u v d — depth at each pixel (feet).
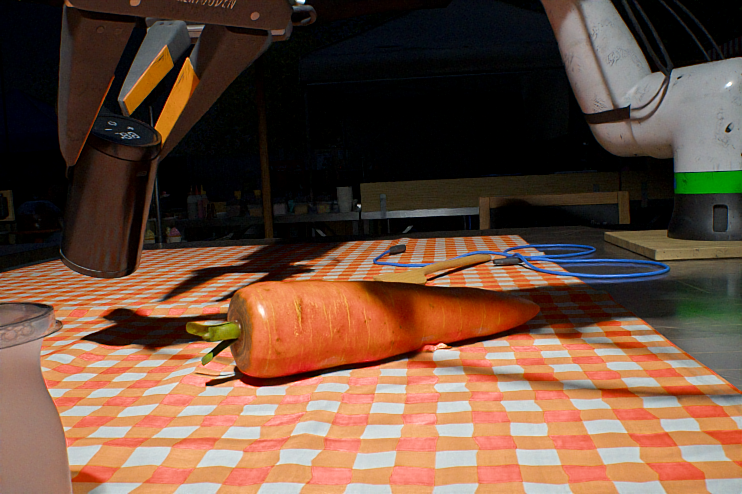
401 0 13.783
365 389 1.341
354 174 26.470
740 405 1.134
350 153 31.656
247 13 1.389
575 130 20.929
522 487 0.886
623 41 3.531
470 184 12.056
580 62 3.596
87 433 1.159
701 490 0.844
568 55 3.635
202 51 1.493
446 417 1.162
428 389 1.322
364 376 1.430
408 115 31.288
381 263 3.223
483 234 4.660
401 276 2.545
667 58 3.598
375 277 2.458
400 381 1.383
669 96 3.307
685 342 1.575
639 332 1.683
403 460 0.993
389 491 0.896
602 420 1.107
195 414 1.238
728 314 1.839
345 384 1.372
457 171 31.420
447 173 31.468
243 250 4.327
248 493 0.906
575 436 1.047
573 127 20.908
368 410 1.218
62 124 1.455
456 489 0.890
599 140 3.835
